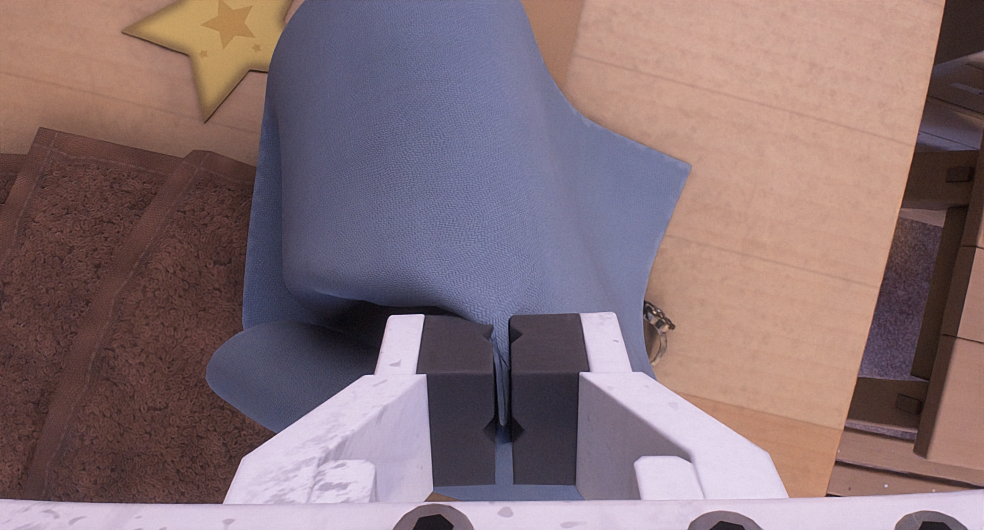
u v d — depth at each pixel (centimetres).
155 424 20.7
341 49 17.1
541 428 10.2
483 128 14.6
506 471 12.5
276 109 21.0
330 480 7.9
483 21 17.3
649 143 25.0
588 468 10.1
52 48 23.6
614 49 24.8
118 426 20.6
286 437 8.5
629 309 23.7
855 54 25.4
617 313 22.2
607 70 24.8
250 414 16.4
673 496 7.6
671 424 8.6
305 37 18.6
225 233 21.7
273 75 20.4
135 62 23.8
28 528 6.3
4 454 21.2
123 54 23.7
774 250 25.4
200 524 6.4
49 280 21.4
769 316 25.5
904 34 25.5
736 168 25.2
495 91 15.7
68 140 22.8
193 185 22.3
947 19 60.1
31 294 21.3
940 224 83.6
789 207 25.4
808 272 25.6
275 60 20.3
